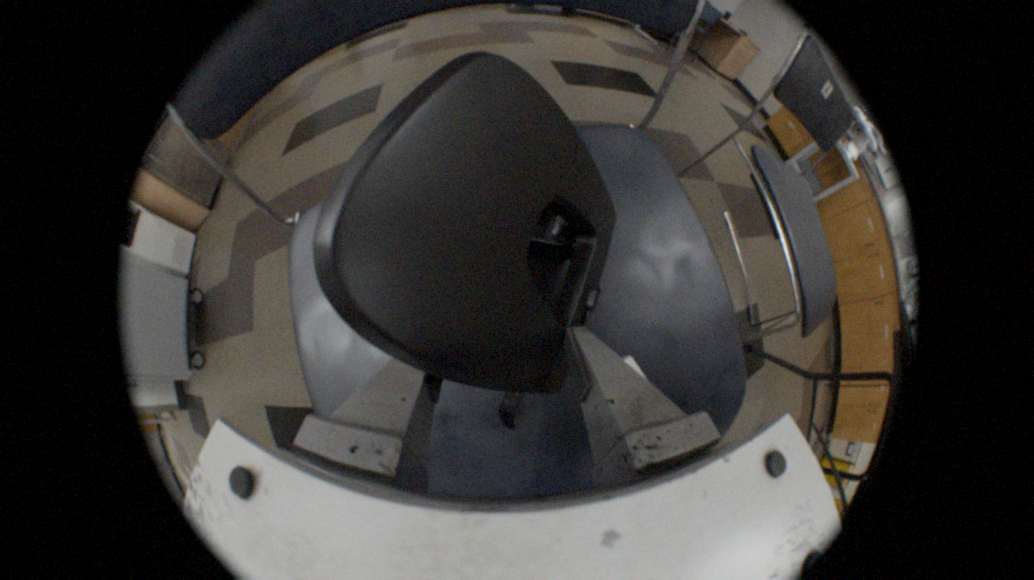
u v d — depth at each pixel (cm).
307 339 16.3
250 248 59.2
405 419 5.0
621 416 5.5
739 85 122.0
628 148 21.8
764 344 67.7
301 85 79.6
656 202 21.1
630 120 80.4
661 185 21.5
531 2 9.0
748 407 62.6
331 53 89.3
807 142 62.8
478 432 16.6
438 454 15.9
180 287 31.6
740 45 67.2
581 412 17.4
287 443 48.8
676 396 17.9
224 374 48.2
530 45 89.6
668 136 81.2
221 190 61.9
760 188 27.7
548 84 81.1
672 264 20.1
